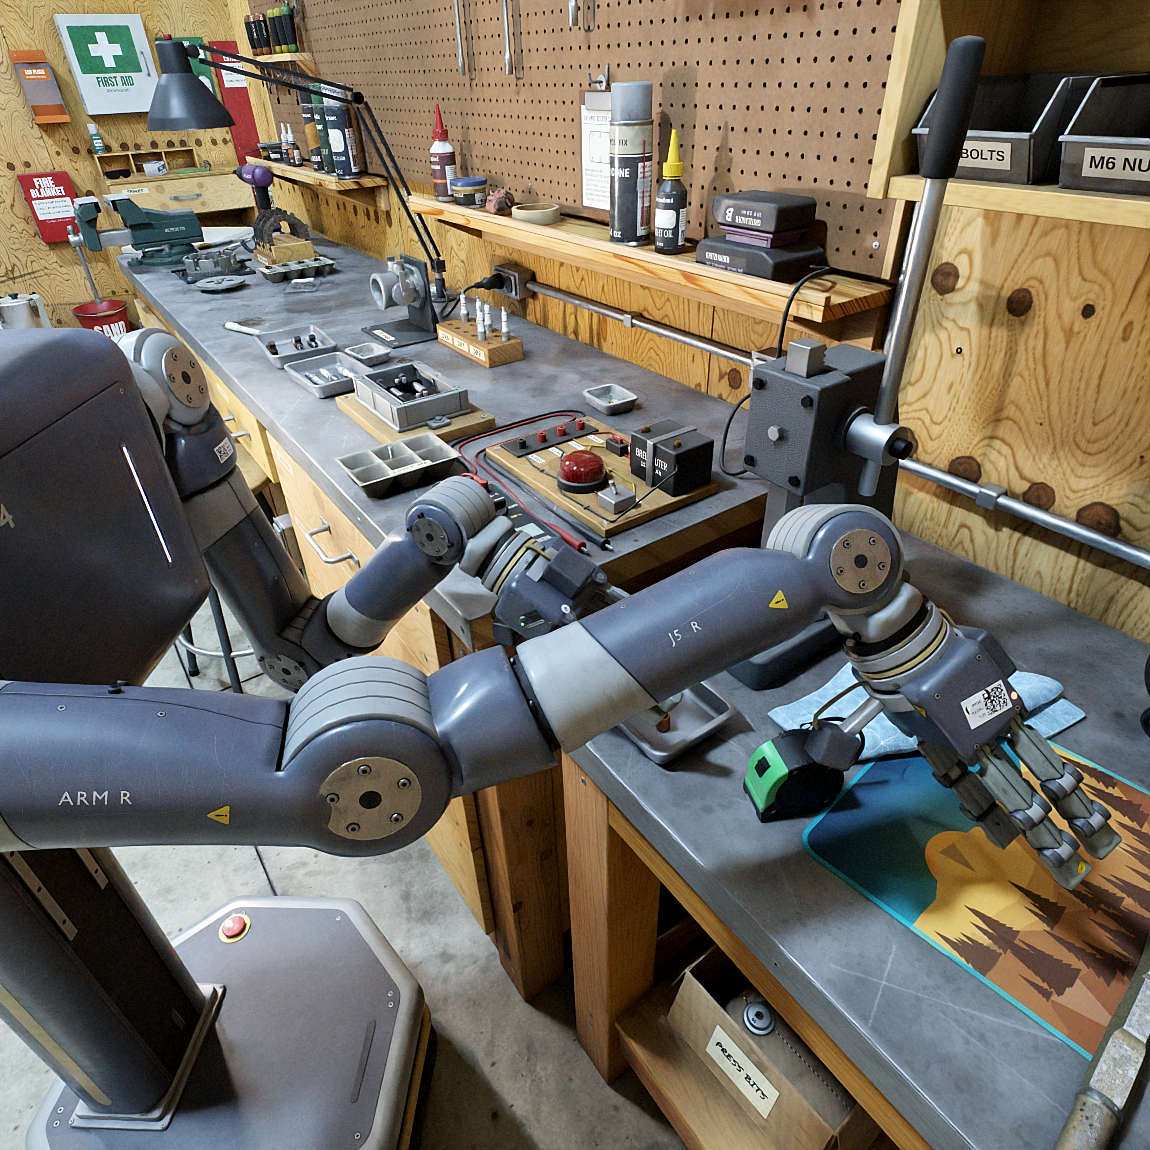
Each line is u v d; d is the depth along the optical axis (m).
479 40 1.411
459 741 0.404
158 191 4.131
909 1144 0.544
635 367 1.383
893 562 0.439
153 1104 0.951
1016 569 0.926
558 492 0.961
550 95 1.298
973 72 0.507
